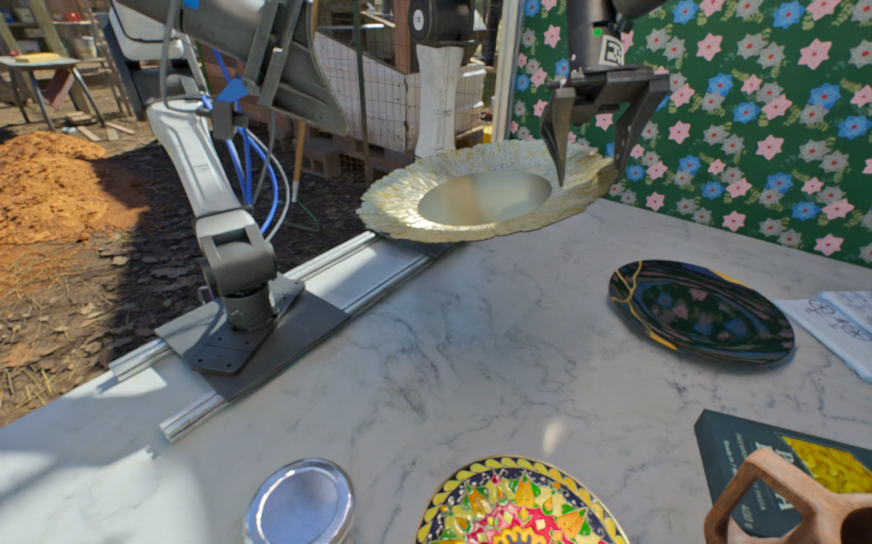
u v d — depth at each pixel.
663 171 0.951
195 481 0.415
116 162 3.160
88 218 2.336
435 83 0.660
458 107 2.901
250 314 0.537
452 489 0.398
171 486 0.410
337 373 0.540
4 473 0.416
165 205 2.547
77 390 0.506
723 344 0.593
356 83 2.644
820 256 0.840
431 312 0.653
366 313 0.646
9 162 2.936
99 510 0.389
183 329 0.566
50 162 2.701
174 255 2.056
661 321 0.634
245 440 0.455
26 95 4.633
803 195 0.815
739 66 0.789
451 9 0.608
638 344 0.601
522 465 0.420
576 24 0.430
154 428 0.464
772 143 0.809
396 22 2.308
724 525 0.313
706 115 0.854
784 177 0.821
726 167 0.873
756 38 0.757
